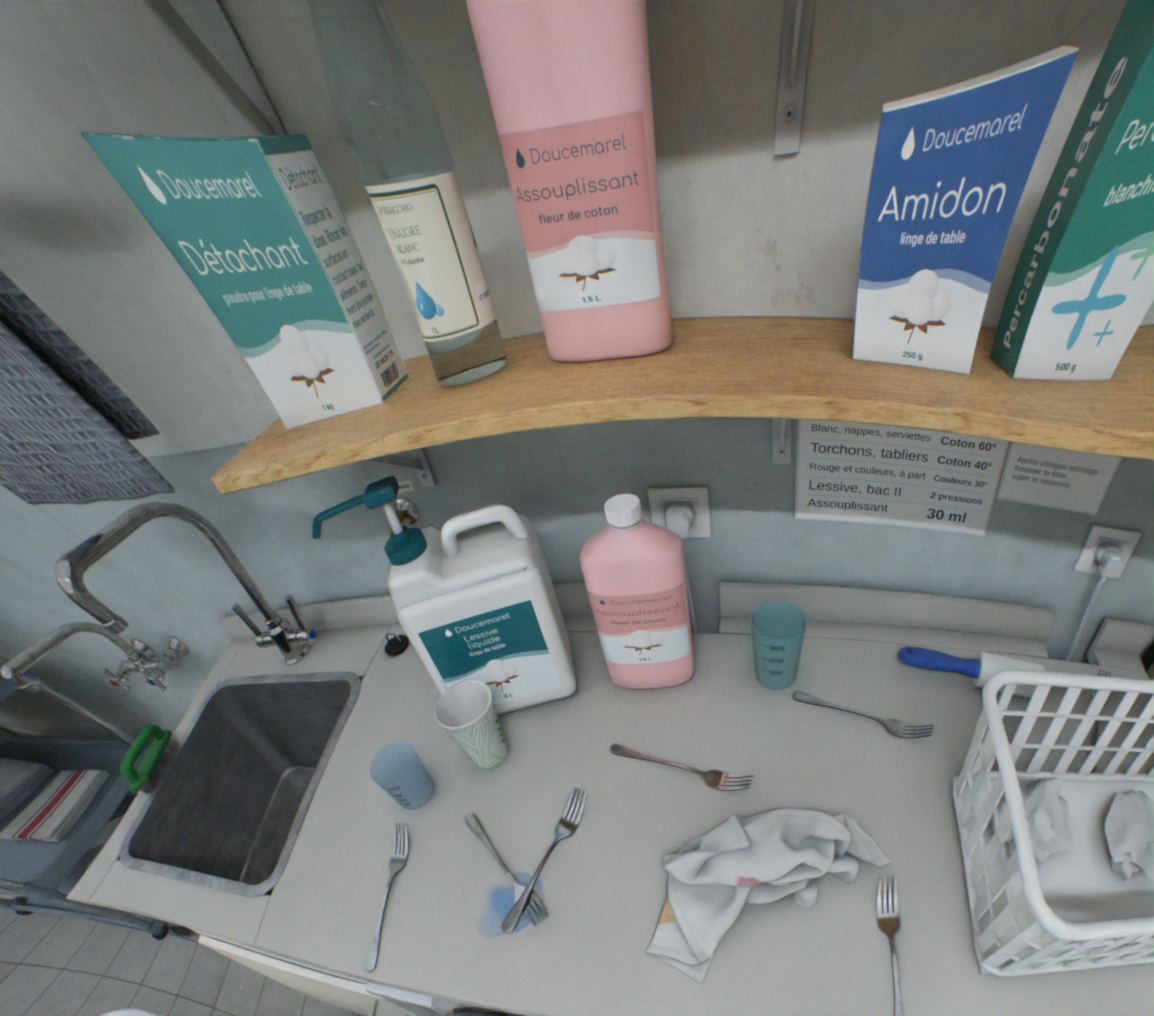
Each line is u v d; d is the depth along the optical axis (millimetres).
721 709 828
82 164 499
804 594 862
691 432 685
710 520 795
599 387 441
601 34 306
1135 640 795
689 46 384
